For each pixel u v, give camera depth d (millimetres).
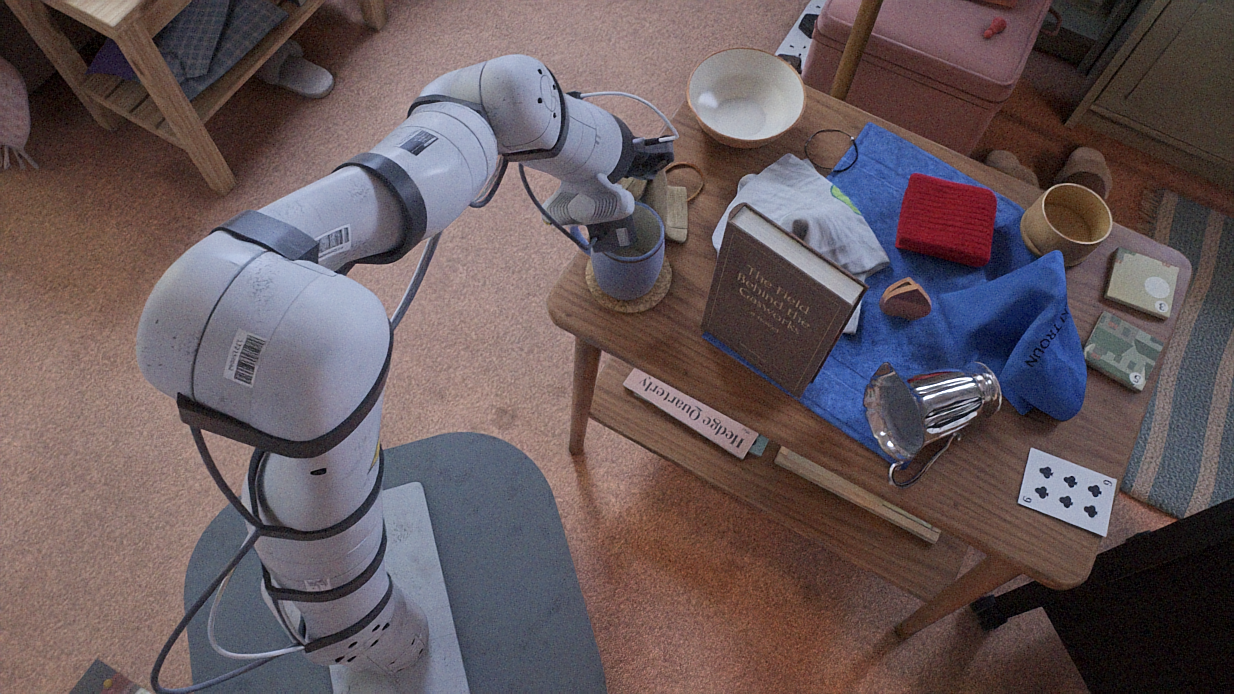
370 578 677
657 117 1791
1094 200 1052
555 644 1083
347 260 559
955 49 1406
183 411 438
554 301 1032
